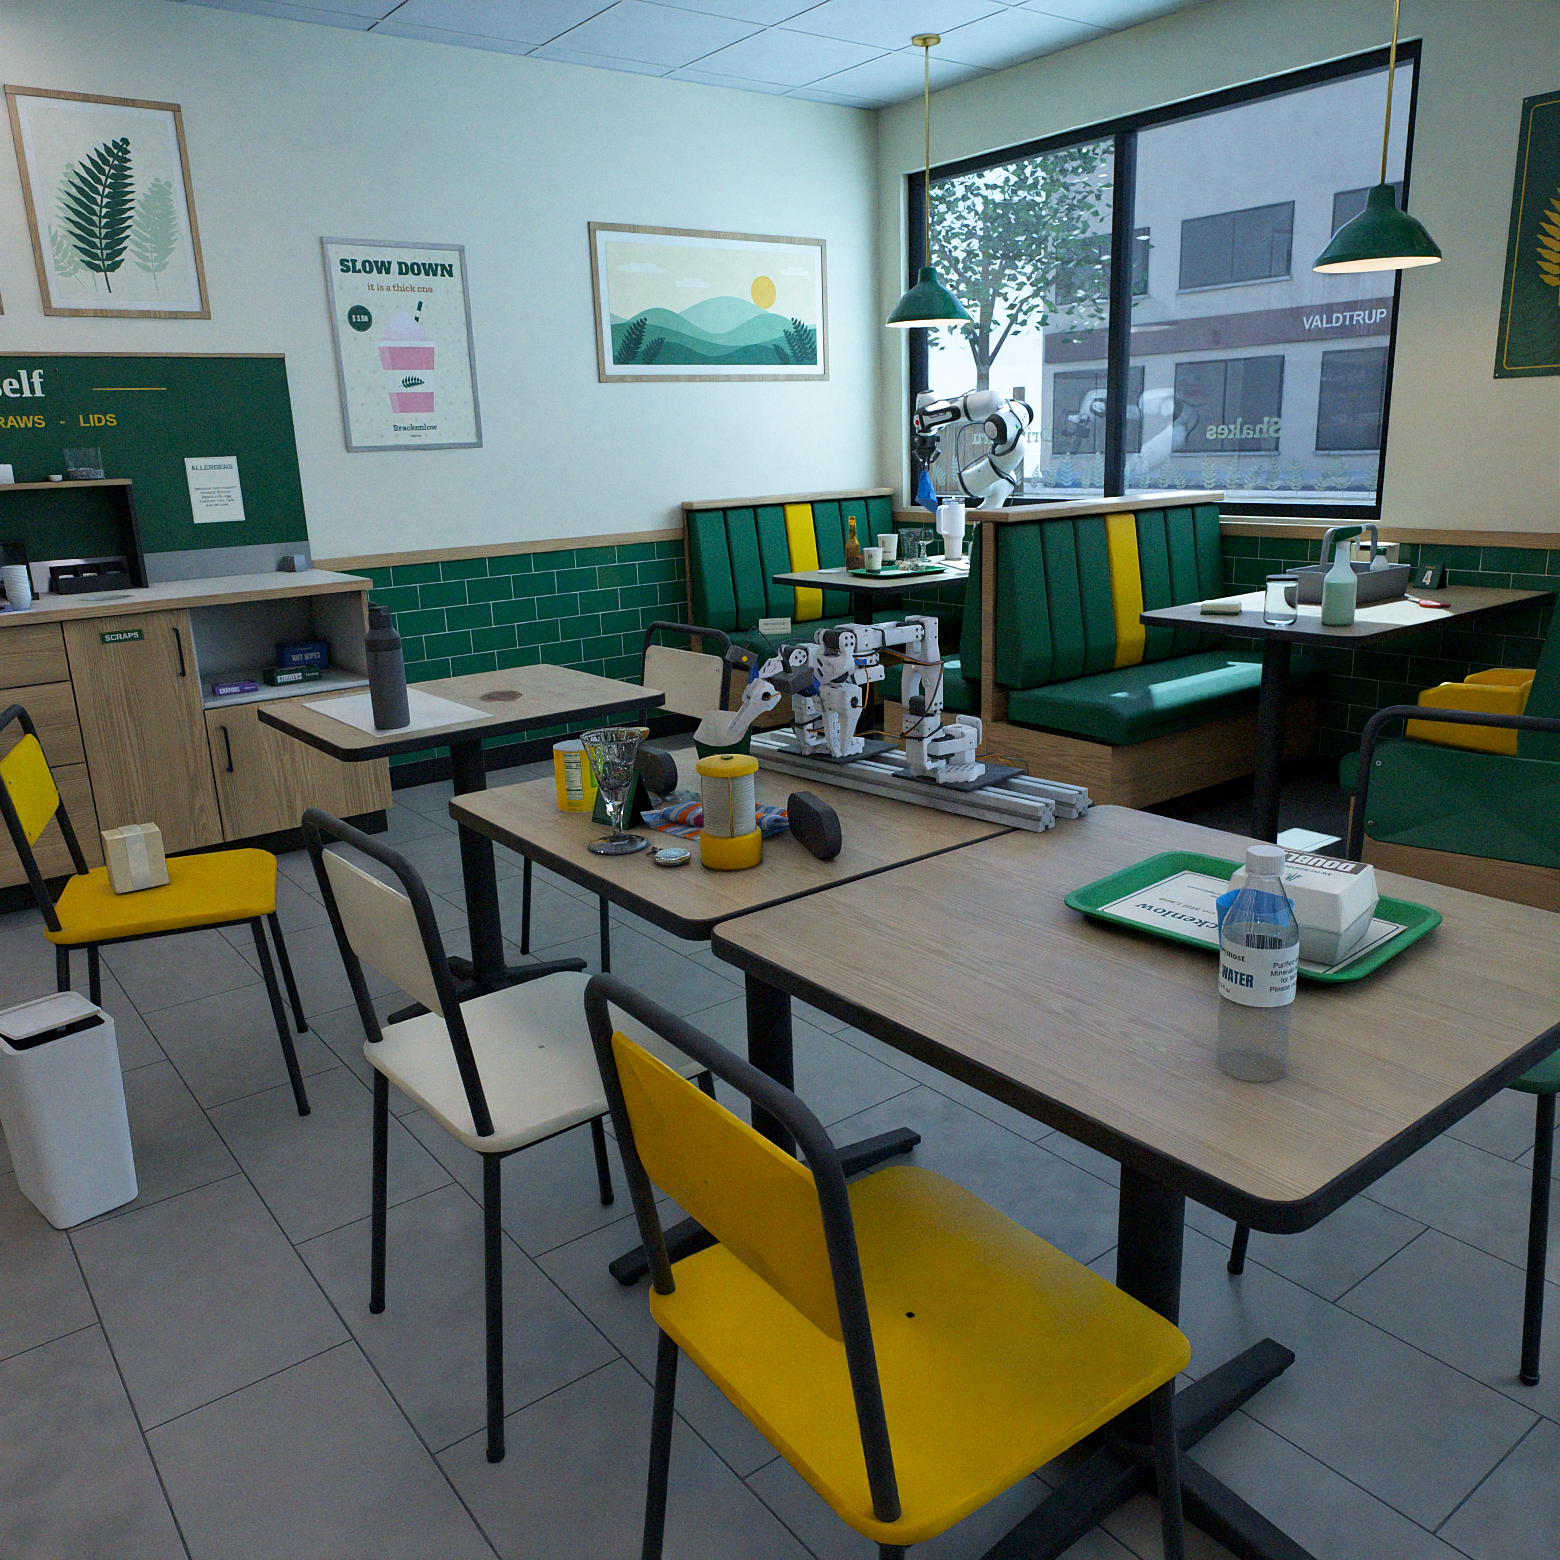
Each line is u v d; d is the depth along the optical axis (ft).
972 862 5.582
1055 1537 4.918
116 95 13.340
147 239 13.749
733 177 17.975
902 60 16.670
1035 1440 3.614
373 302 15.305
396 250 15.353
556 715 9.008
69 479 13.397
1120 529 14.692
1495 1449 5.438
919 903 5.123
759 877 5.495
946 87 18.061
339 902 5.829
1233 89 14.918
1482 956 4.427
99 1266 7.032
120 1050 9.595
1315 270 12.310
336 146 14.735
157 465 14.174
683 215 17.611
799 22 14.972
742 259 18.303
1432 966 4.363
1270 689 12.212
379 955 5.540
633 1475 5.474
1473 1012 4.019
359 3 13.776
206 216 14.061
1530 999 4.093
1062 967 4.468
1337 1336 6.140
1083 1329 4.068
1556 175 12.314
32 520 13.548
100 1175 7.458
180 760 13.083
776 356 18.974
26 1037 7.694
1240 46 14.586
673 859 5.664
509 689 9.938
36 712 12.209
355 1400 5.968
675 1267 4.425
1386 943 4.546
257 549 14.975
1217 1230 6.976
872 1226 4.636
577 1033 6.266
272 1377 6.137
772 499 18.992
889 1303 4.247
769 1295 4.290
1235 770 14.476
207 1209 7.526
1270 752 12.358
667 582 18.548
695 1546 5.112
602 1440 5.672
